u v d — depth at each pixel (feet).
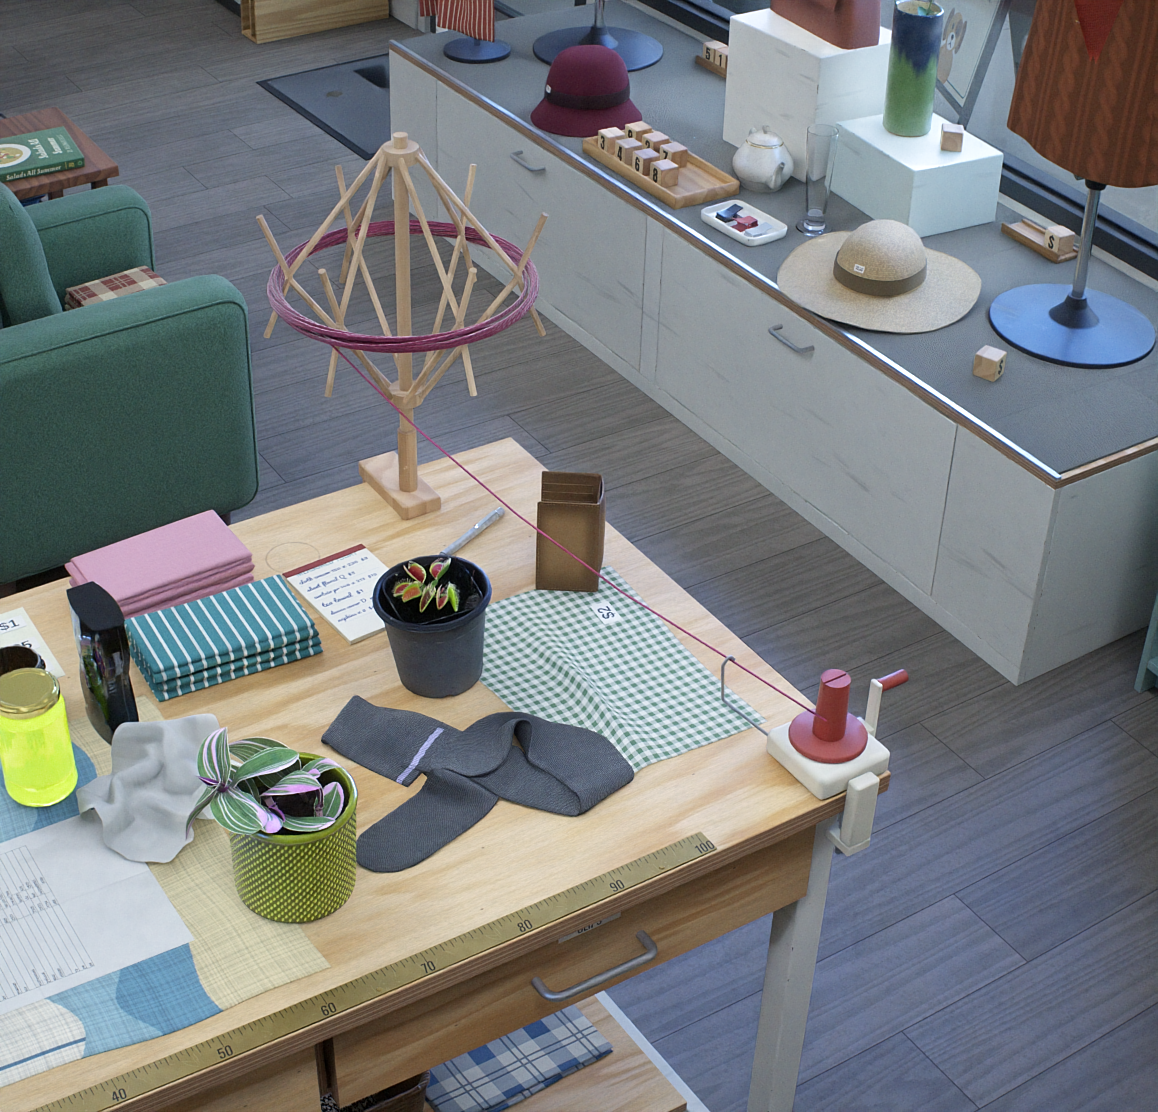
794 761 6.280
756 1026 9.273
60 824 6.037
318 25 20.245
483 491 7.665
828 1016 9.331
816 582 12.286
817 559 12.492
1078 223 13.146
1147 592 11.781
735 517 12.862
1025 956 9.670
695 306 13.221
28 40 20.131
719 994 9.441
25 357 10.577
